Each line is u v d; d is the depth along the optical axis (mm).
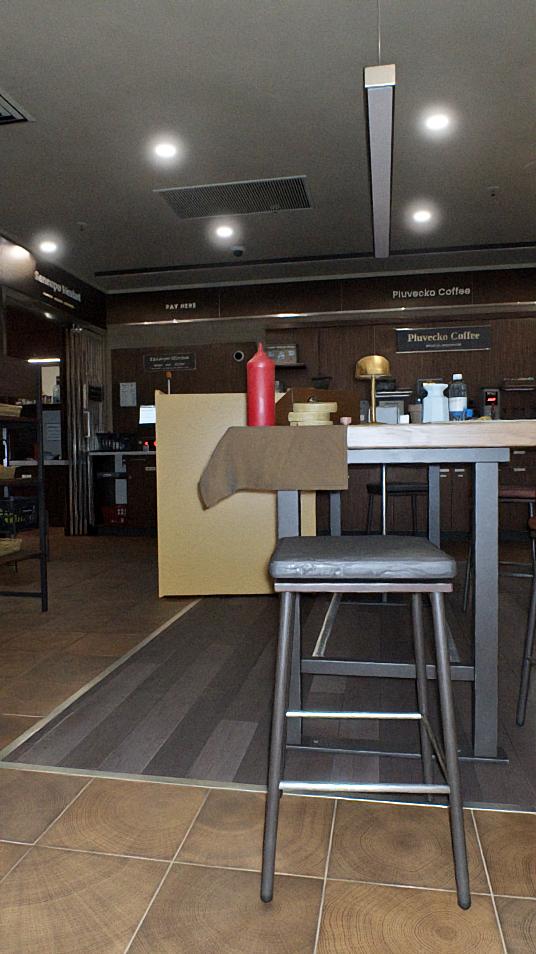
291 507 1798
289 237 5555
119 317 7210
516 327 6423
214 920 1142
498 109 3479
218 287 6982
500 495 3245
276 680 1202
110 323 7233
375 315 6702
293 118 3563
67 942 1090
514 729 1922
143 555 5444
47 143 3797
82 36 2818
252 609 3490
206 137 3766
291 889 1224
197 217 5041
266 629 3085
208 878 1260
